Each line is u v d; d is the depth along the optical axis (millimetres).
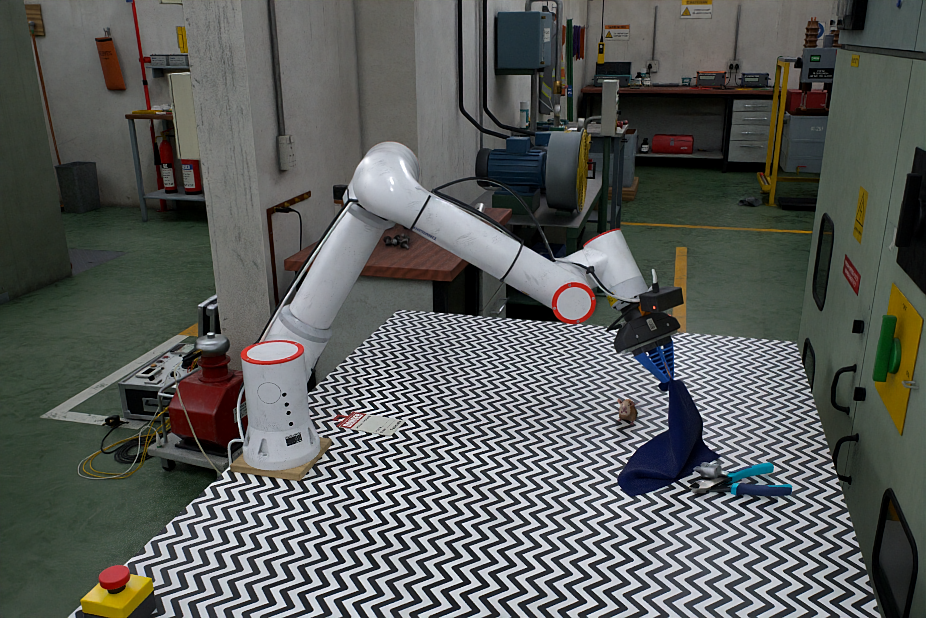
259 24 2838
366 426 1718
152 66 6853
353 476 1529
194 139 2917
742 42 9263
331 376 1974
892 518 1912
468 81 4558
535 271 1445
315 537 1345
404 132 3759
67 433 3275
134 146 6745
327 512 1415
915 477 1397
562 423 1729
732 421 1731
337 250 1561
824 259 2624
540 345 2158
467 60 4504
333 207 3569
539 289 1455
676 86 9302
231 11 2726
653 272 1473
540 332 2251
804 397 1841
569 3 8131
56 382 3756
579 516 1397
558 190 4145
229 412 2874
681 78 9466
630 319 1543
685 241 6162
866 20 2059
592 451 1613
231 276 3061
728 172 9111
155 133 7229
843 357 2028
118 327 4453
